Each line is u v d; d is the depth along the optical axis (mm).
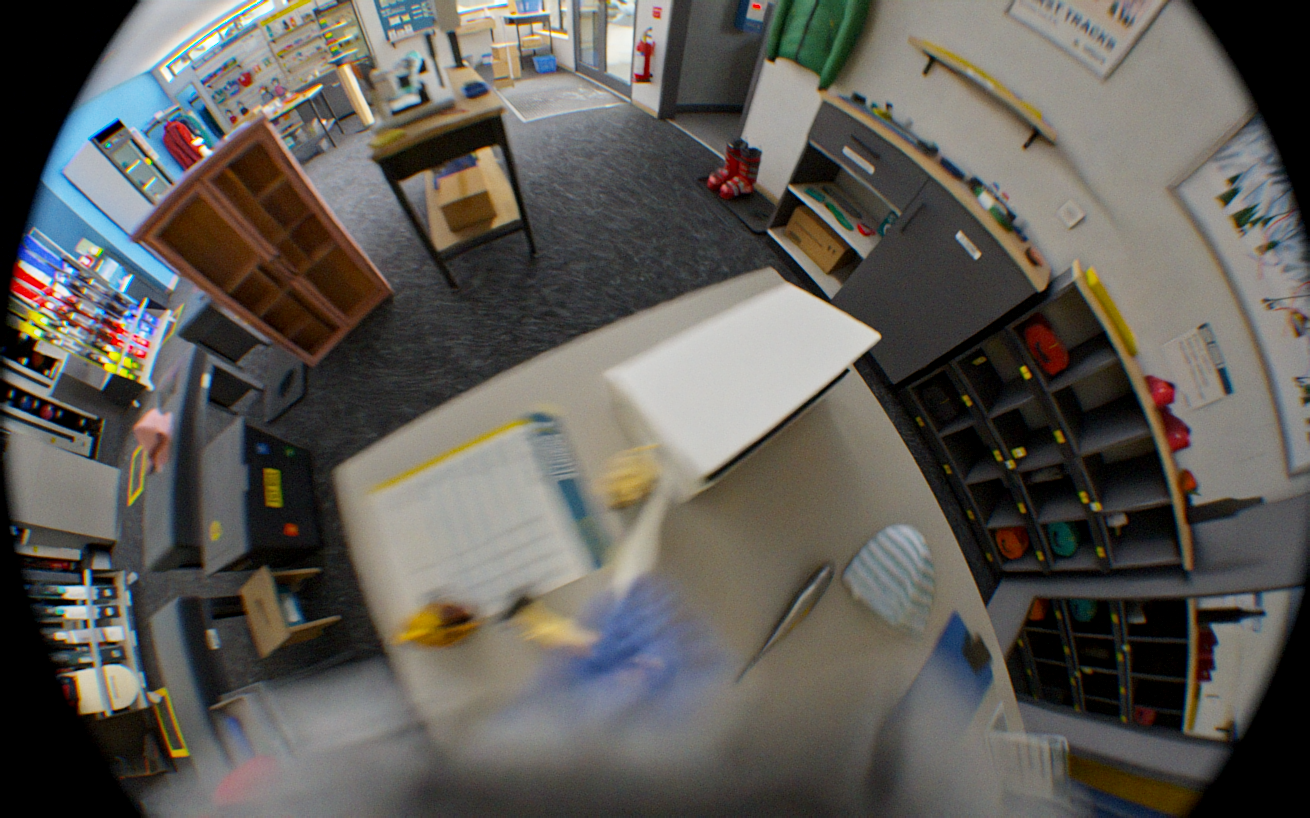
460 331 1209
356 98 1743
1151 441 387
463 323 1225
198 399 512
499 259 1380
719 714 51
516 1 2026
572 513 336
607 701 56
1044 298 583
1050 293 564
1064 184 451
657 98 2075
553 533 325
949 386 1170
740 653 296
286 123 1821
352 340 1124
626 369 304
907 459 413
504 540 314
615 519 340
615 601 102
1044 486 837
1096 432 542
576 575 311
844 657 299
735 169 1686
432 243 1019
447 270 1175
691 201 1713
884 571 326
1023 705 420
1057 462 662
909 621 299
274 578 543
